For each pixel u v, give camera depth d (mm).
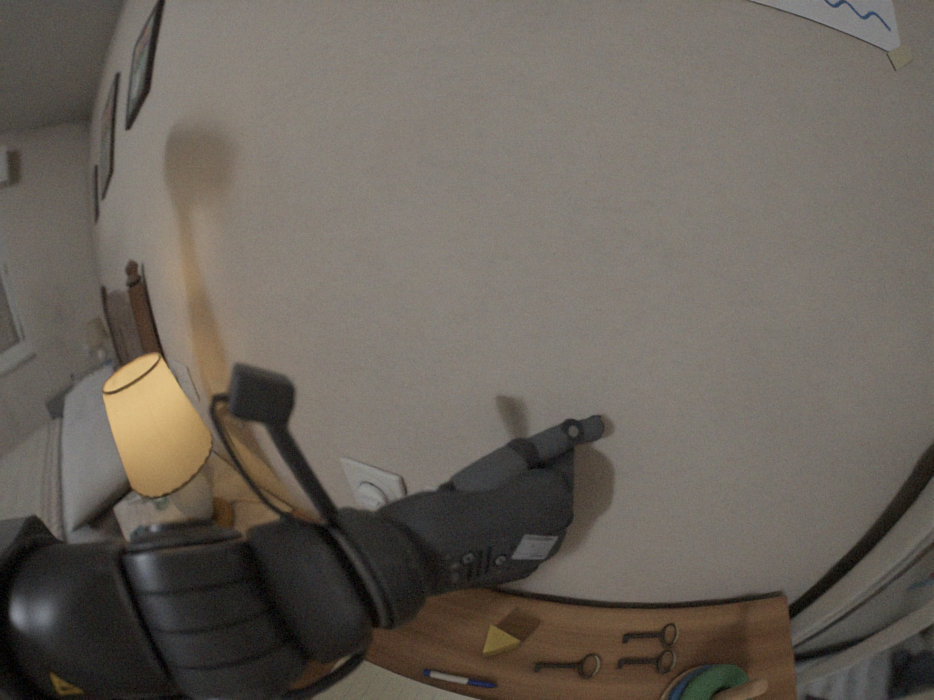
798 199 112
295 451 116
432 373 271
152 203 399
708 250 159
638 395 214
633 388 213
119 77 351
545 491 163
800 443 162
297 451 117
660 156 149
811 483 163
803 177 103
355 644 87
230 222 304
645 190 162
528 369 238
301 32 178
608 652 241
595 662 232
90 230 1107
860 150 64
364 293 266
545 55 144
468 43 155
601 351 213
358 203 235
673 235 166
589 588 324
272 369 365
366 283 261
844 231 97
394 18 156
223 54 211
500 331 235
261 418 105
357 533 117
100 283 1247
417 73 176
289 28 178
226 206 298
